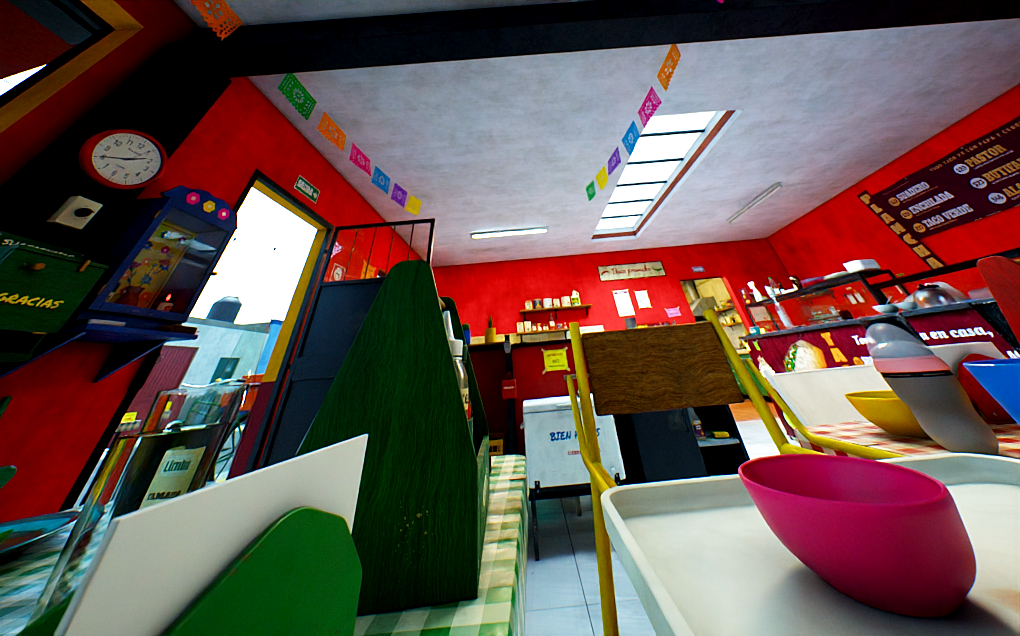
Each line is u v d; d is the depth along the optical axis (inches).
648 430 75.63
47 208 41.35
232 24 62.22
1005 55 94.31
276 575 4.18
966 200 122.38
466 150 113.19
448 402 11.11
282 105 88.72
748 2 66.68
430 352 12.06
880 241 155.28
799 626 5.74
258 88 83.15
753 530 8.91
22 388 40.54
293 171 94.09
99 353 48.11
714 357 21.76
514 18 66.18
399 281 13.71
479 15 67.62
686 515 10.09
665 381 21.01
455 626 7.61
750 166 139.40
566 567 60.57
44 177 41.31
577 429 18.47
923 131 126.30
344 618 5.18
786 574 7.08
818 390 33.06
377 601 8.38
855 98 105.70
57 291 38.21
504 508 13.94
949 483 10.59
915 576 5.55
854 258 169.21
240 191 75.28
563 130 107.91
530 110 98.31
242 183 76.02
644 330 22.97
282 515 4.45
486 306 210.03
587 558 62.77
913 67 95.54
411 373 11.61
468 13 68.40
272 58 66.28
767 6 65.32
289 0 65.07
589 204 159.56
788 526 6.71
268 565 4.10
